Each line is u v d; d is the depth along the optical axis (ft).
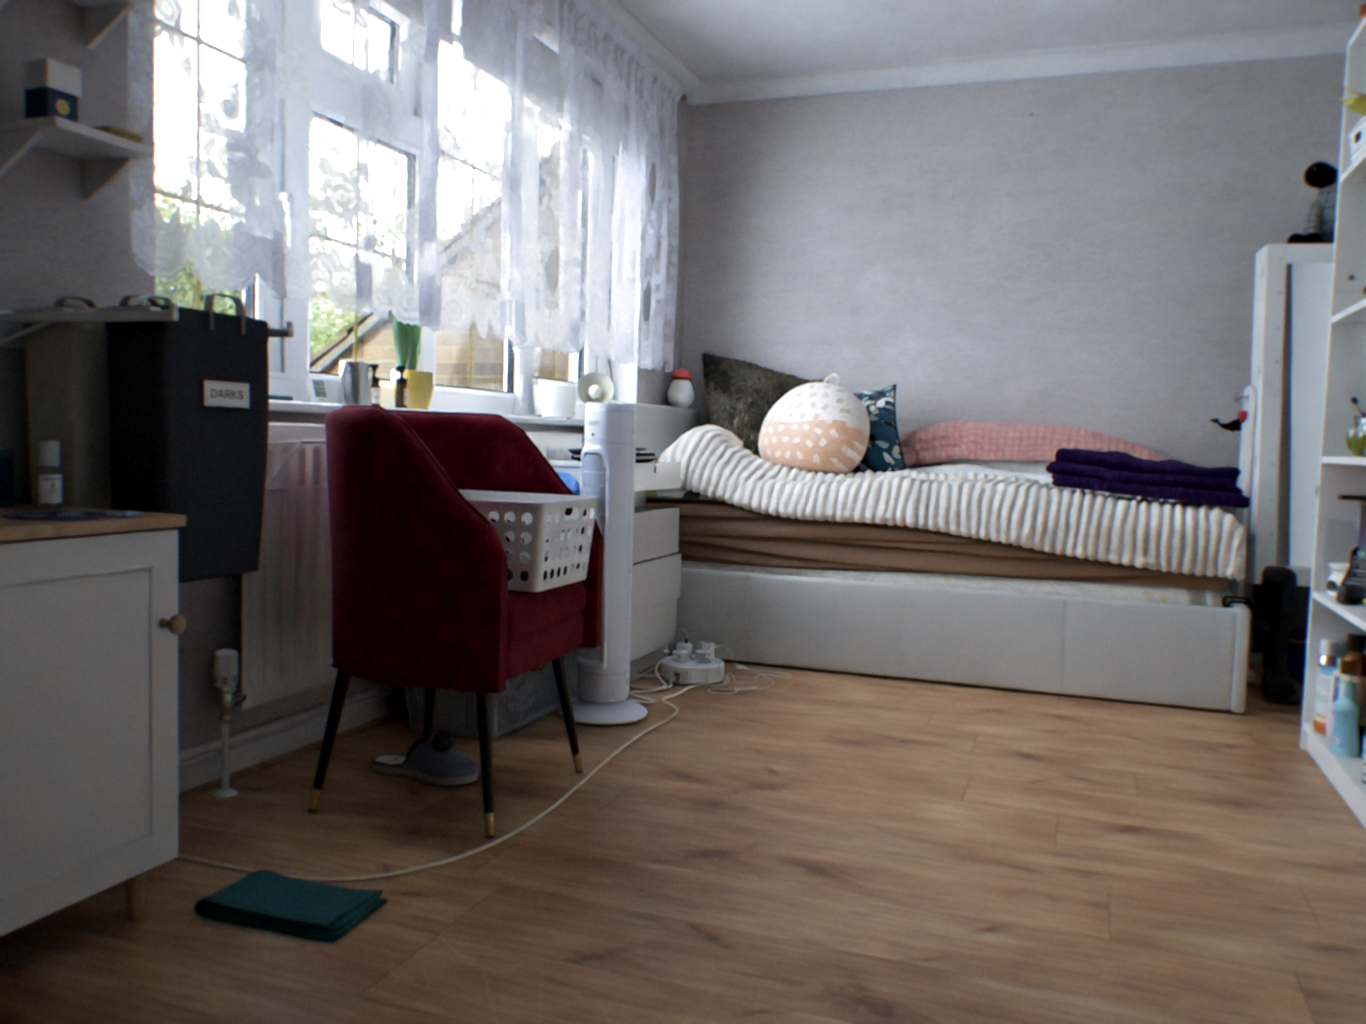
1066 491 11.151
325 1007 4.675
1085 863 6.571
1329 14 12.342
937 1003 4.865
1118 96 13.660
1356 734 8.235
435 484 6.479
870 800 7.615
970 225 14.349
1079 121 13.830
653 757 8.485
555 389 12.222
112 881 5.117
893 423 13.317
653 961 5.175
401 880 6.020
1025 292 14.156
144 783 5.266
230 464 5.988
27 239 6.038
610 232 12.590
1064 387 14.051
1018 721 9.953
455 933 5.403
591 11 11.786
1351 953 5.481
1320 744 8.628
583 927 5.511
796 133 15.079
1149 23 12.757
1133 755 8.949
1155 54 13.428
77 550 4.848
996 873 6.375
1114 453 11.527
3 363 5.942
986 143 14.228
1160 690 10.679
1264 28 12.802
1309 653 9.239
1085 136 13.815
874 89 14.659
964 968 5.200
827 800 7.588
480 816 7.063
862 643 11.666
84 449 5.805
